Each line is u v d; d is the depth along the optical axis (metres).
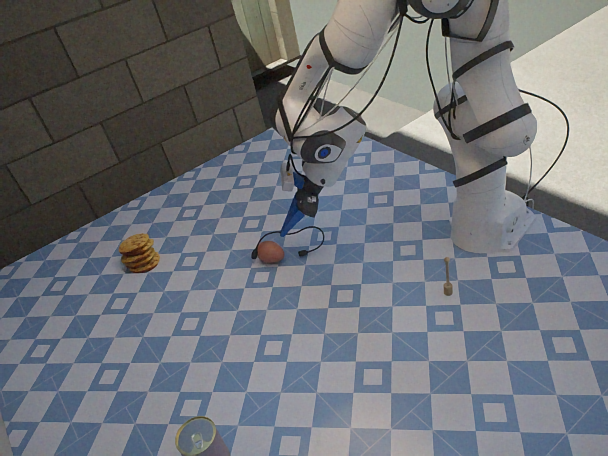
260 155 1.856
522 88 3.415
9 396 1.211
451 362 1.061
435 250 1.320
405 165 1.637
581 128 2.939
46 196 2.197
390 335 1.142
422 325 1.146
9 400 1.202
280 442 0.996
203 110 2.469
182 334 1.259
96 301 1.412
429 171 1.588
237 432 1.030
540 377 1.000
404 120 3.665
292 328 1.209
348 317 1.203
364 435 0.976
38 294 1.481
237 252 1.460
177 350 1.223
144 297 1.388
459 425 0.957
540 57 3.708
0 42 1.880
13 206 2.137
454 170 2.857
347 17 0.943
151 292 1.398
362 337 1.152
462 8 0.897
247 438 1.016
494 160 1.166
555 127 2.995
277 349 1.170
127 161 2.348
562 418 0.932
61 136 2.134
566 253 1.230
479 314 1.141
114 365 1.224
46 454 1.073
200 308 1.316
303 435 0.999
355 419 1.004
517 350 1.055
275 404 1.062
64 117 2.111
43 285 1.509
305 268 1.358
